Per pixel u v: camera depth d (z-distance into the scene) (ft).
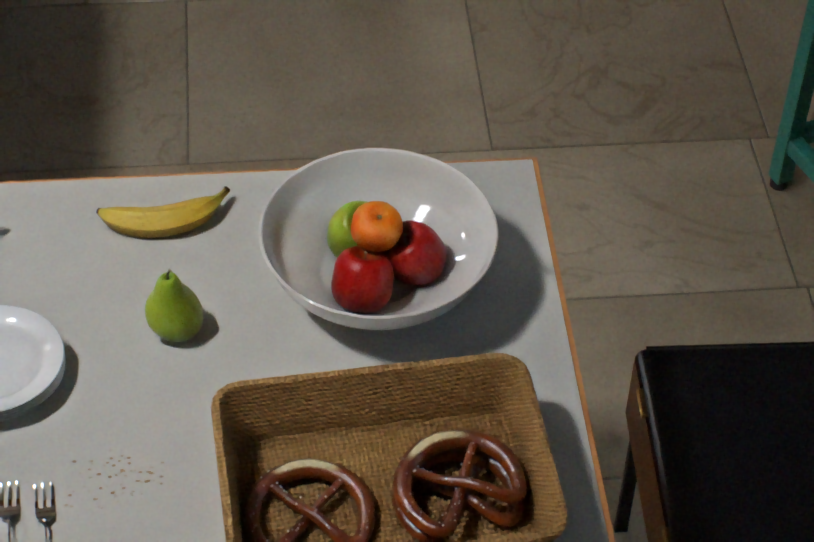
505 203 7.767
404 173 7.555
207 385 7.034
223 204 7.721
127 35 12.255
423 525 6.440
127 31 12.284
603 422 10.050
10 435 6.843
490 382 6.845
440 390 6.829
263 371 7.089
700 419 8.130
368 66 12.093
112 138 11.548
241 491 6.665
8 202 7.699
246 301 7.341
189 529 6.568
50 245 7.531
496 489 6.508
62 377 7.044
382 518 6.598
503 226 7.671
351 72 12.047
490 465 6.711
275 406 6.741
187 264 7.475
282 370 7.095
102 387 7.014
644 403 8.260
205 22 12.370
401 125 11.699
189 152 11.481
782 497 7.839
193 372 7.077
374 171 7.562
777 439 8.058
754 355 8.413
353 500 6.650
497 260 7.533
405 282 7.301
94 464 6.759
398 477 6.568
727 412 8.159
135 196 7.742
